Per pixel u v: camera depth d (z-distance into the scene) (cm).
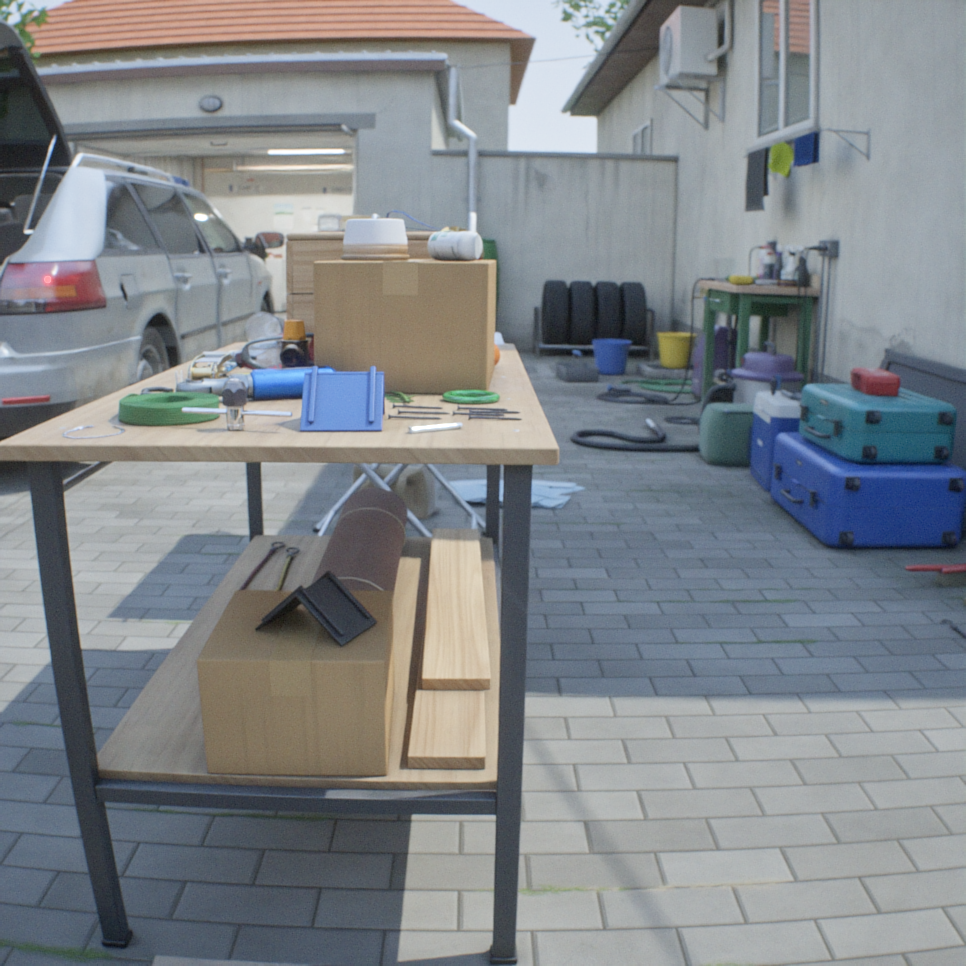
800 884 144.4
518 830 121.9
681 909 139.4
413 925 135.8
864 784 173.8
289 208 1470.1
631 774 179.7
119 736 131.2
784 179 576.9
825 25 488.0
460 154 882.3
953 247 364.2
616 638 245.4
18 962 121.0
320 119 874.5
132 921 133.0
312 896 141.9
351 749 122.3
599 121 1443.1
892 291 425.7
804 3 516.0
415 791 122.8
